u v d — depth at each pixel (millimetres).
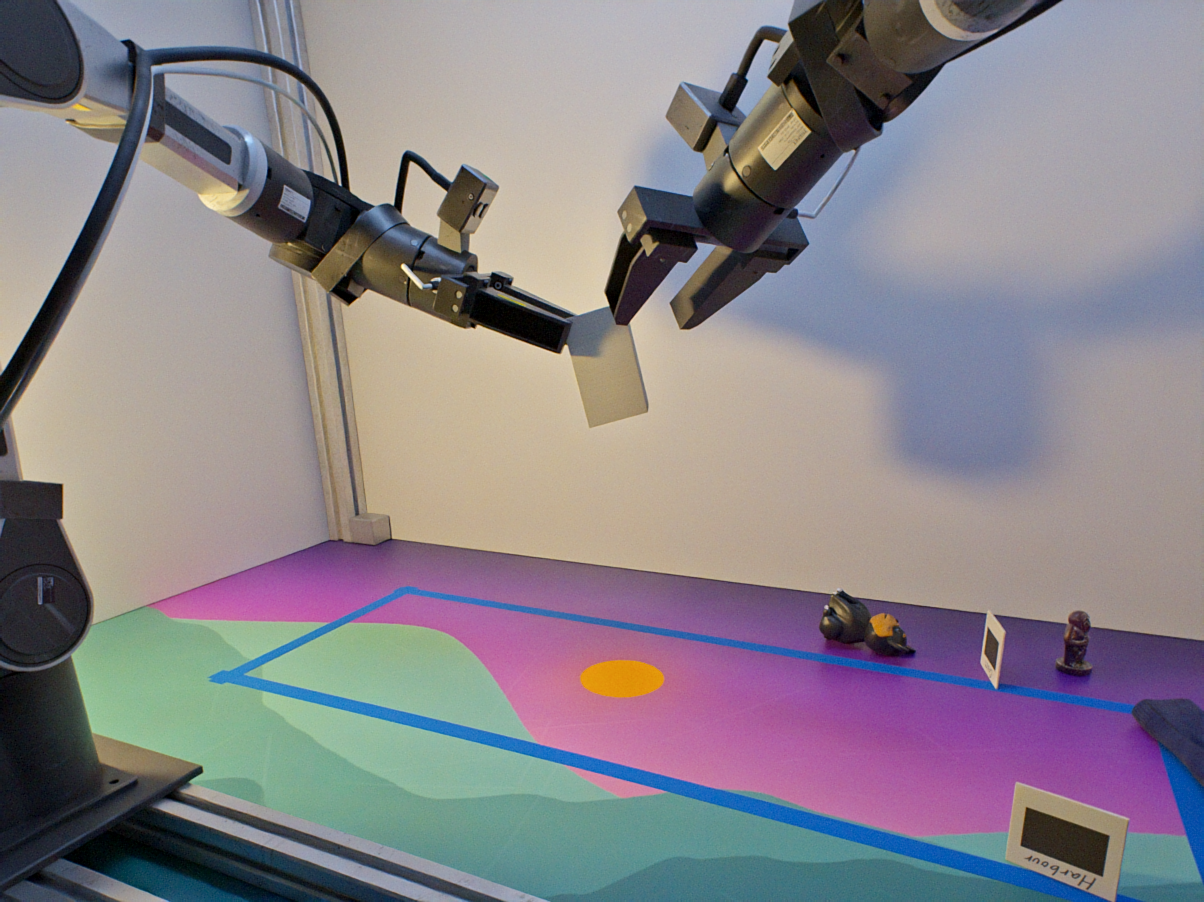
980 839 496
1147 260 696
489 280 638
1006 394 765
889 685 687
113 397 871
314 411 1108
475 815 530
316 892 451
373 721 654
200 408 962
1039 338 742
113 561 891
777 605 868
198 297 945
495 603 900
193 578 980
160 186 893
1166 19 660
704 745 602
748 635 794
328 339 1071
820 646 765
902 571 853
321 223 642
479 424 1040
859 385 819
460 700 683
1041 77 694
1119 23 670
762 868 474
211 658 785
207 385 967
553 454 1002
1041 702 654
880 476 835
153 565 932
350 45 968
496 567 1024
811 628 806
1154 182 682
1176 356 705
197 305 945
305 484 1116
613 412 661
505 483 1048
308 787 569
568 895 458
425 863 440
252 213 594
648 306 894
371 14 945
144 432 905
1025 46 694
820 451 855
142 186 876
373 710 671
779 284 826
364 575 1010
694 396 899
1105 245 704
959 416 788
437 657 767
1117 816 434
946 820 514
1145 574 759
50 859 455
